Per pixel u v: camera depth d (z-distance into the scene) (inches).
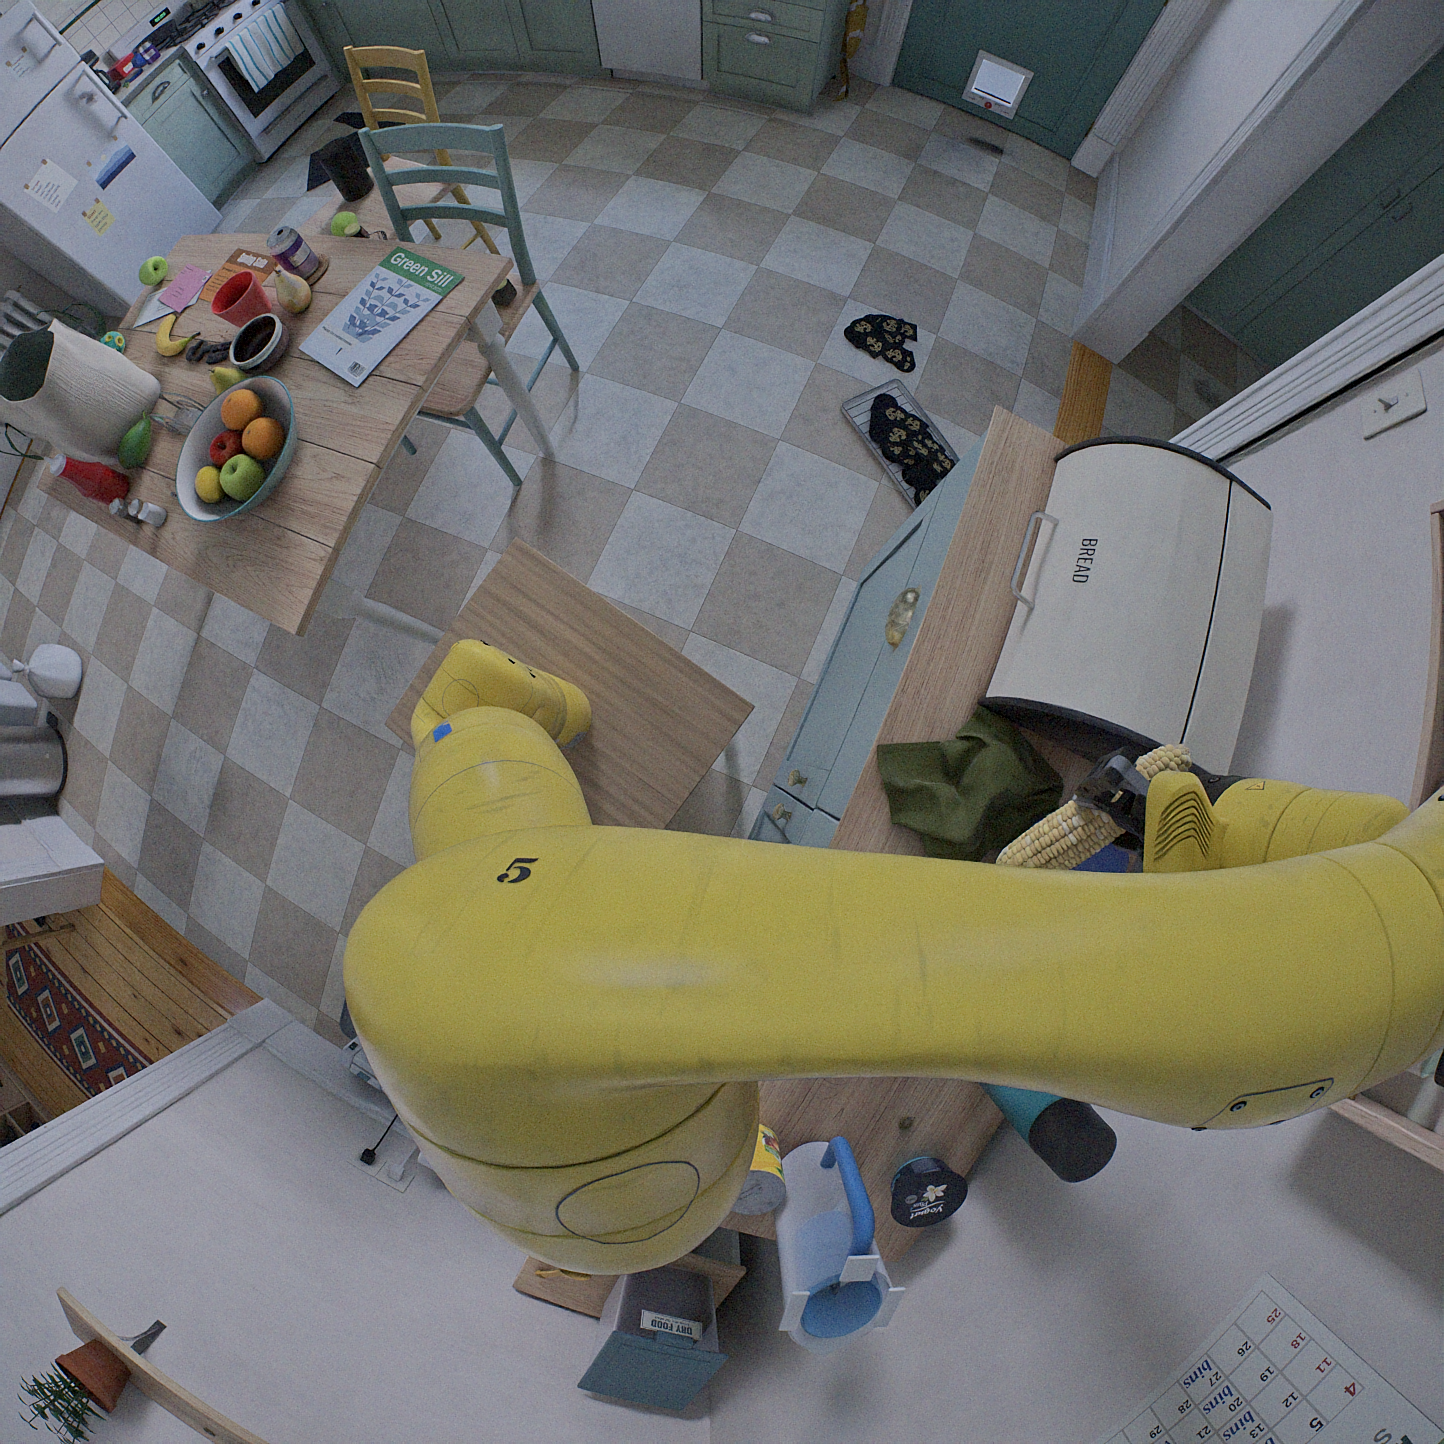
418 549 63.22
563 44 58.25
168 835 61.97
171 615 63.18
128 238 49.90
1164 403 63.85
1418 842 3.56
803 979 3.75
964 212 65.17
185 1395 10.78
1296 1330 5.92
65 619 63.38
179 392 34.04
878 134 65.95
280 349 32.76
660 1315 31.96
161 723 62.59
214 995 60.86
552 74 66.95
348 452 33.57
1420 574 13.43
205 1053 46.02
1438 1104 6.59
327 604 37.61
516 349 64.23
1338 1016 2.89
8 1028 60.28
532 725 13.20
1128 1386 9.55
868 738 29.92
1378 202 25.18
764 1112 26.68
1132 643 21.50
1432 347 11.43
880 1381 20.31
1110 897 4.15
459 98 67.01
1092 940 3.76
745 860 5.05
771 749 62.17
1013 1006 3.47
